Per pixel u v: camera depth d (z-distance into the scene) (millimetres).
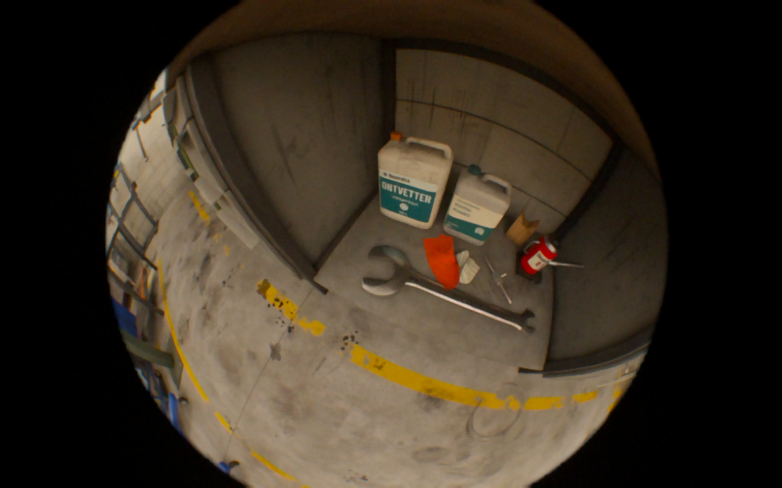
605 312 192
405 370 541
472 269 589
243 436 219
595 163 287
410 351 583
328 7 66
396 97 584
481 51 258
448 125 596
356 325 642
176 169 1277
